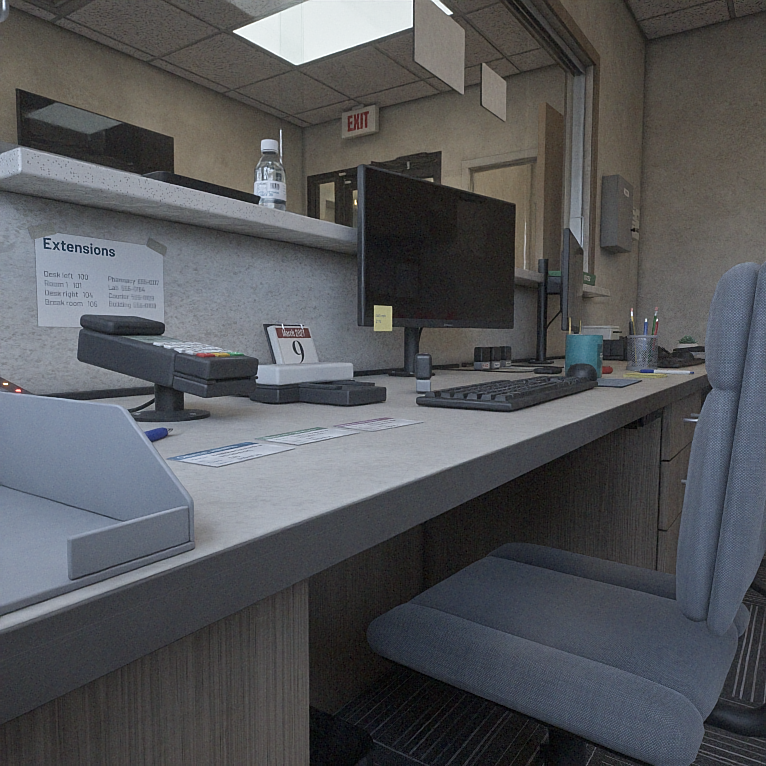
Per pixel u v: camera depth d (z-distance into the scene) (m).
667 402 1.123
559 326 2.604
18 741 0.226
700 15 3.344
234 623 0.312
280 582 0.298
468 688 0.754
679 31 3.520
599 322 3.101
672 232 3.628
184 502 0.266
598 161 2.963
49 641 0.206
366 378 1.353
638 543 1.372
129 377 0.957
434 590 0.949
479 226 1.415
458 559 1.635
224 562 0.268
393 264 1.233
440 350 1.766
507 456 0.521
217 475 0.409
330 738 0.758
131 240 0.949
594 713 0.665
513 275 1.517
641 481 1.360
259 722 0.330
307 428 0.619
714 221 3.501
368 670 1.501
